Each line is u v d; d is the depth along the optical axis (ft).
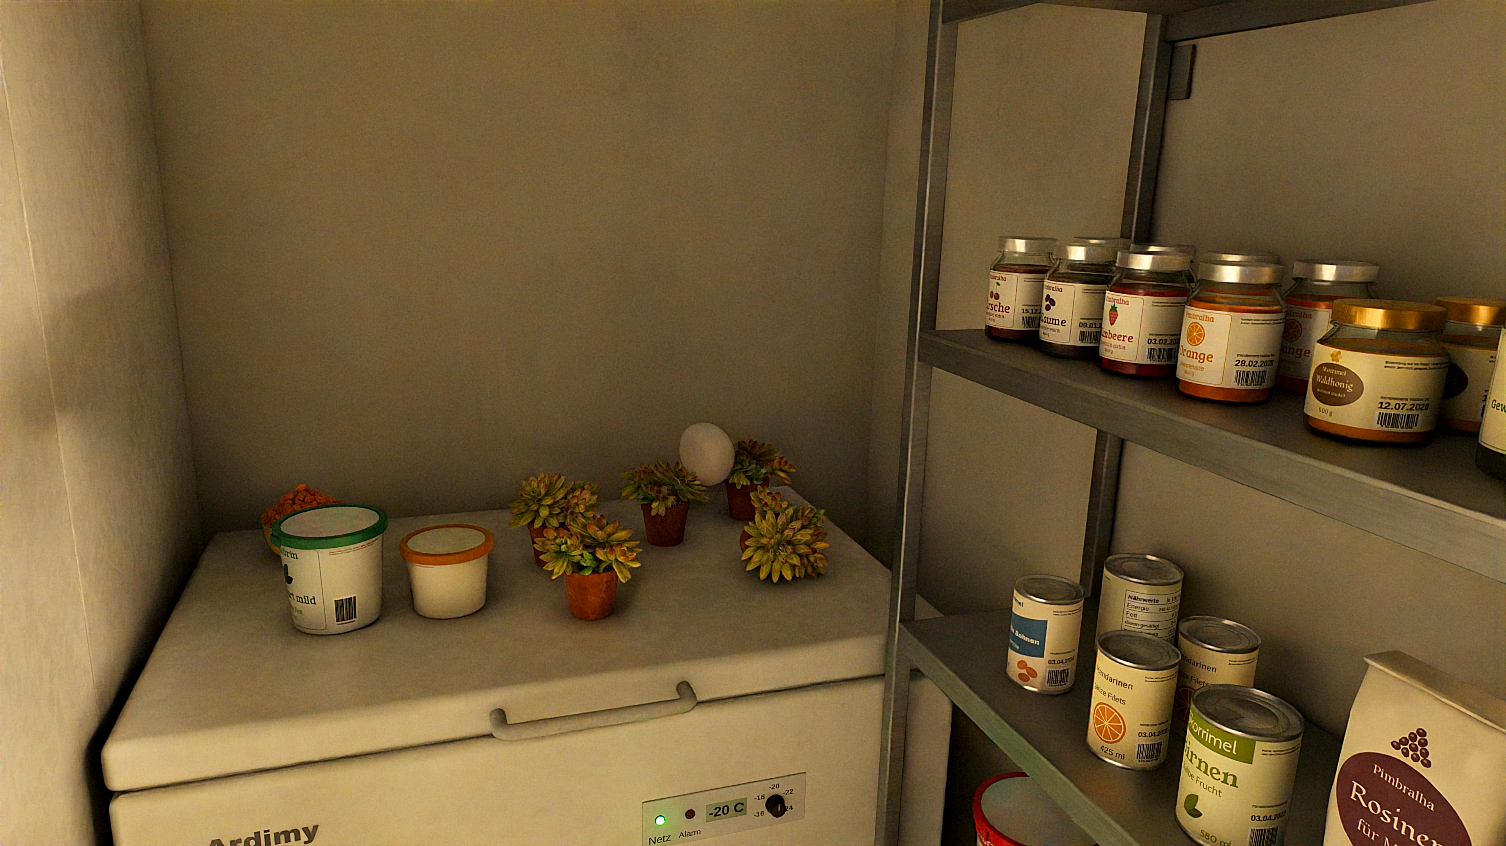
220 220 5.079
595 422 5.984
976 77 5.192
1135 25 4.066
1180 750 3.205
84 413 3.554
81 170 3.685
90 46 3.892
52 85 3.436
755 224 6.017
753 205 5.984
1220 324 2.578
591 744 3.881
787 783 4.226
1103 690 3.101
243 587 4.526
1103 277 3.261
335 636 4.084
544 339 5.763
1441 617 2.984
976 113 5.209
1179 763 3.133
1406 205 3.017
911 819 4.511
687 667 3.940
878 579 4.812
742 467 5.425
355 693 3.652
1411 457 2.169
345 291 5.351
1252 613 3.654
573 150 5.564
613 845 4.024
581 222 5.673
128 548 3.990
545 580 4.689
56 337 3.321
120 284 4.089
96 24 3.990
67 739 3.223
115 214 4.080
